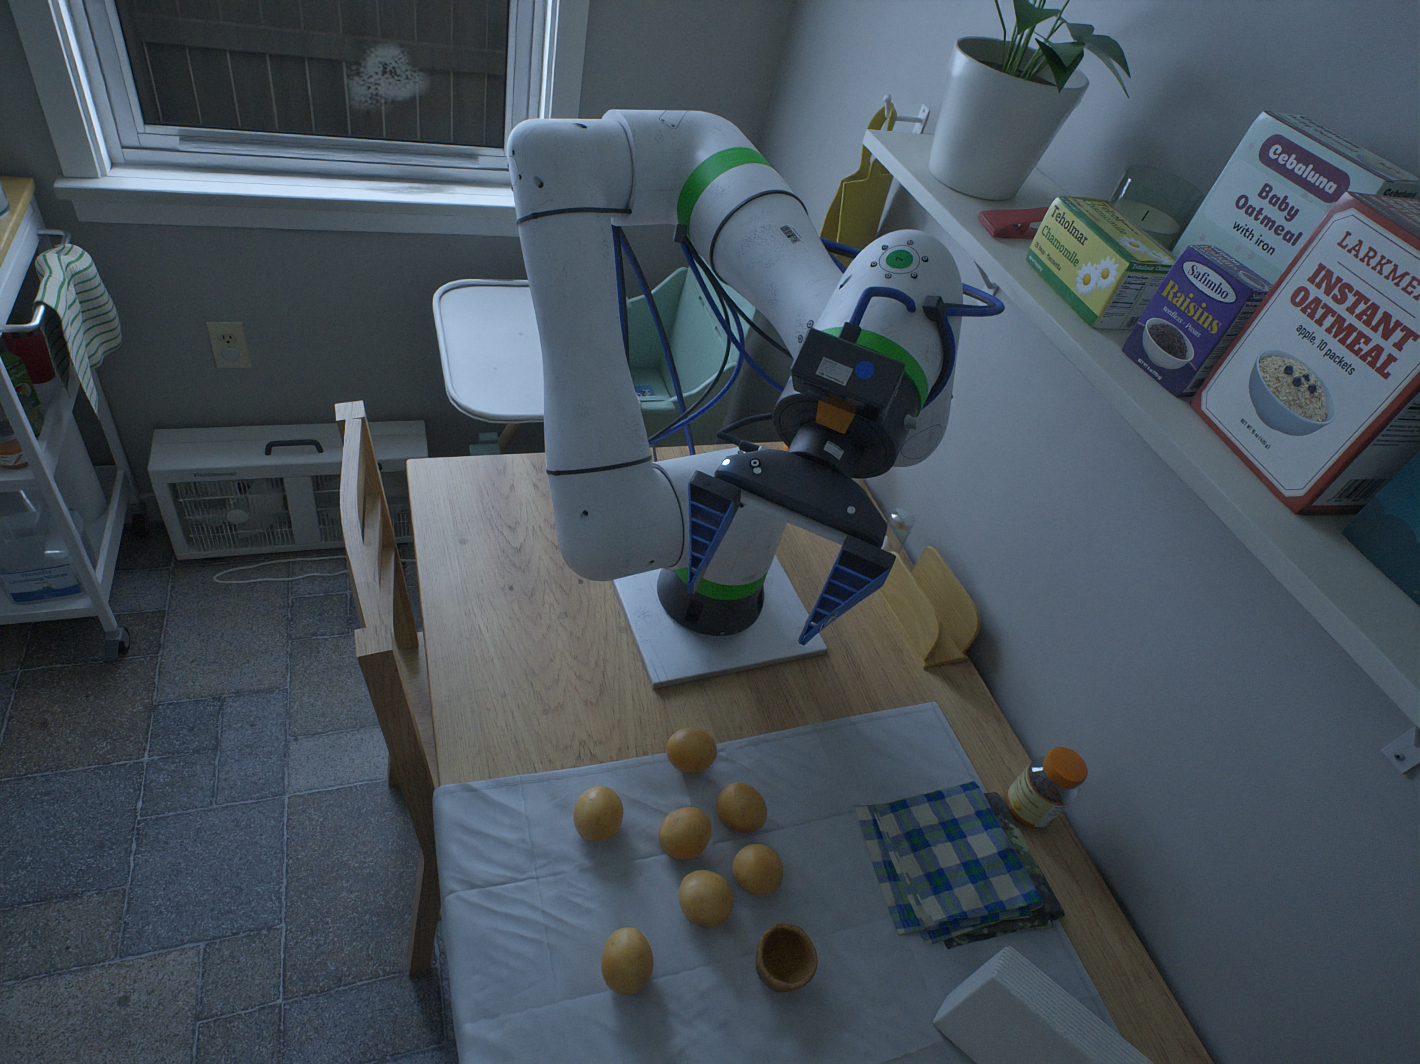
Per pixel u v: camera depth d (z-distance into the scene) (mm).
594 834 948
